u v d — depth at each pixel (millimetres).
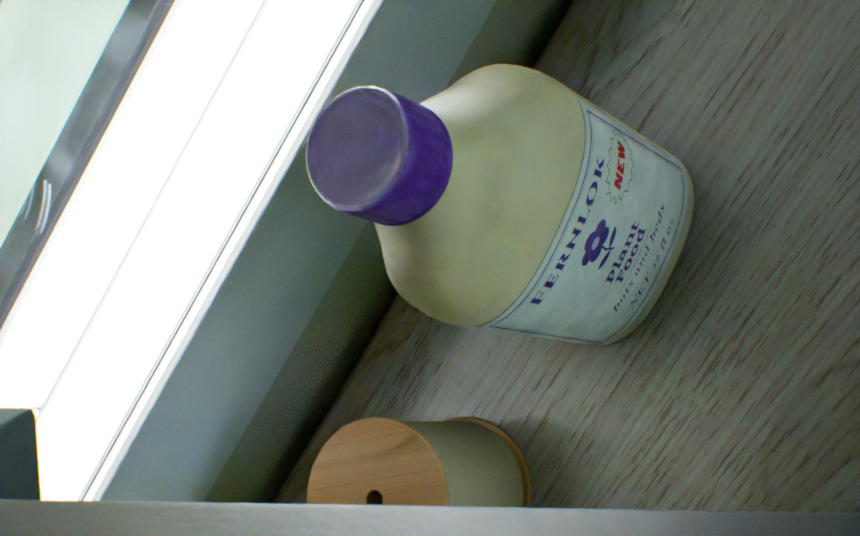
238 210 498
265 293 529
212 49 455
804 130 509
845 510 484
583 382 546
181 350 509
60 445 496
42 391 491
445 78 541
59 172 450
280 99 478
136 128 448
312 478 511
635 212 461
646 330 533
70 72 543
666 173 487
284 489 621
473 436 535
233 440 578
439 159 350
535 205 393
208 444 563
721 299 518
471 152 368
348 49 483
